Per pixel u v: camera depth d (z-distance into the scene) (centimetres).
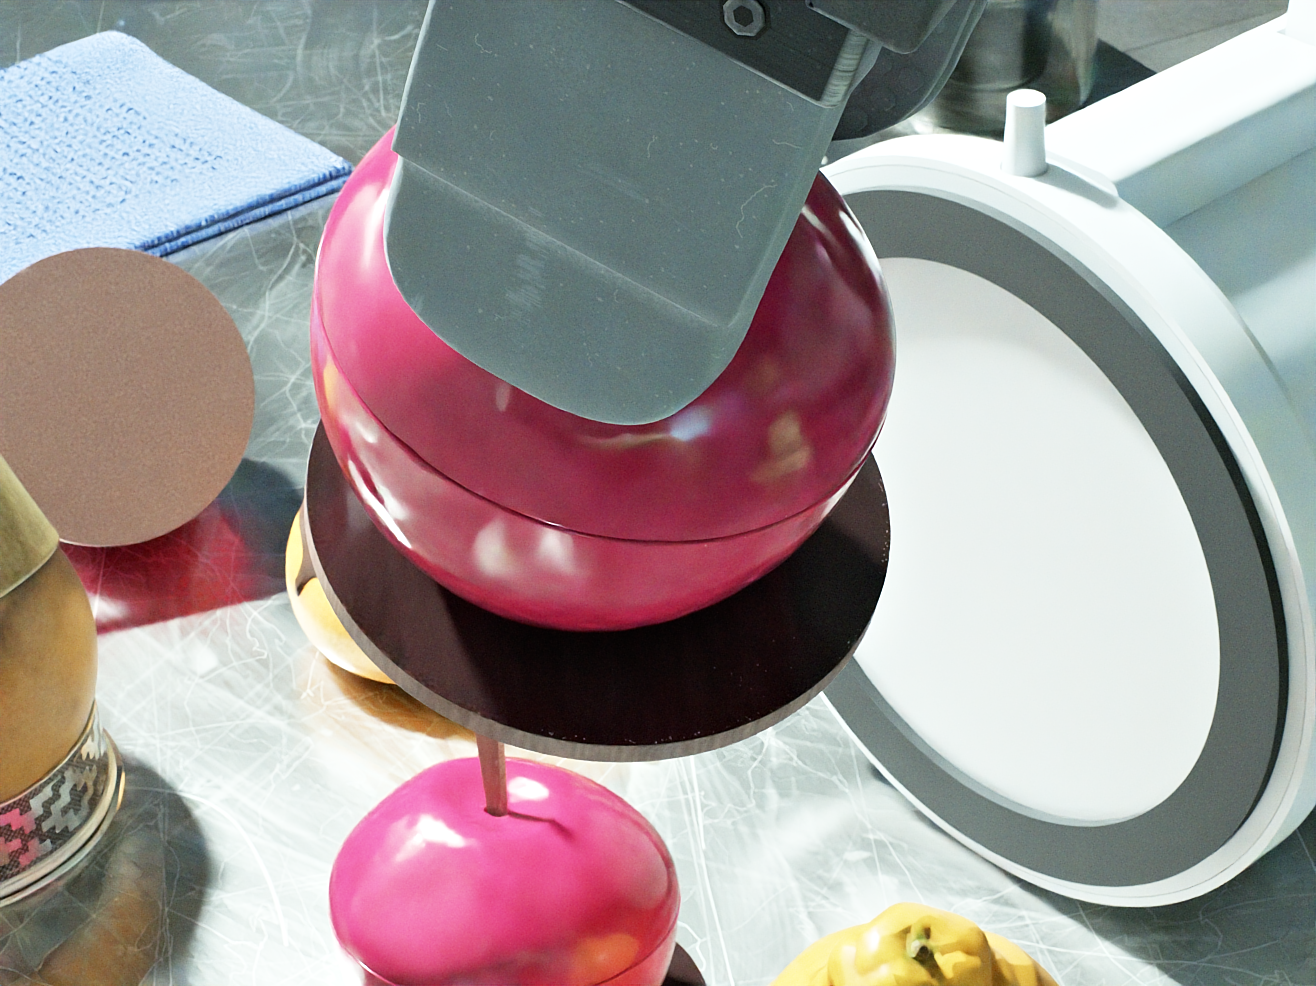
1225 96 56.5
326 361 32.3
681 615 33.4
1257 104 56.2
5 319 70.2
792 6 25.5
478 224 28.7
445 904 53.5
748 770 65.3
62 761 62.6
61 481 70.4
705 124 26.7
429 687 34.2
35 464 70.2
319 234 87.5
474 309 29.3
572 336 29.0
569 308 28.8
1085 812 59.1
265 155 90.9
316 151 91.0
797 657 35.3
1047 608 57.4
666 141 27.0
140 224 87.4
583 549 31.5
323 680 68.8
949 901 61.4
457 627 34.8
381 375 31.4
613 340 28.8
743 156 26.8
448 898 53.5
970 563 58.7
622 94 26.9
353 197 32.6
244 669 69.3
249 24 100.8
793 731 66.4
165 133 92.7
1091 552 55.7
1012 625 58.5
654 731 34.3
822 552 36.3
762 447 31.4
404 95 28.0
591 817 55.0
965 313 55.7
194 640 70.3
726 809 64.2
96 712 64.9
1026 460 56.1
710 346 28.5
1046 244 52.9
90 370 70.7
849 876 62.2
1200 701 55.0
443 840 54.2
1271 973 59.1
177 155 91.4
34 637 60.9
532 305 29.0
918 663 61.5
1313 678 52.3
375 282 31.6
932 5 24.5
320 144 92.7
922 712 62.1
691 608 33.2
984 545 58.1
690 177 27.1
